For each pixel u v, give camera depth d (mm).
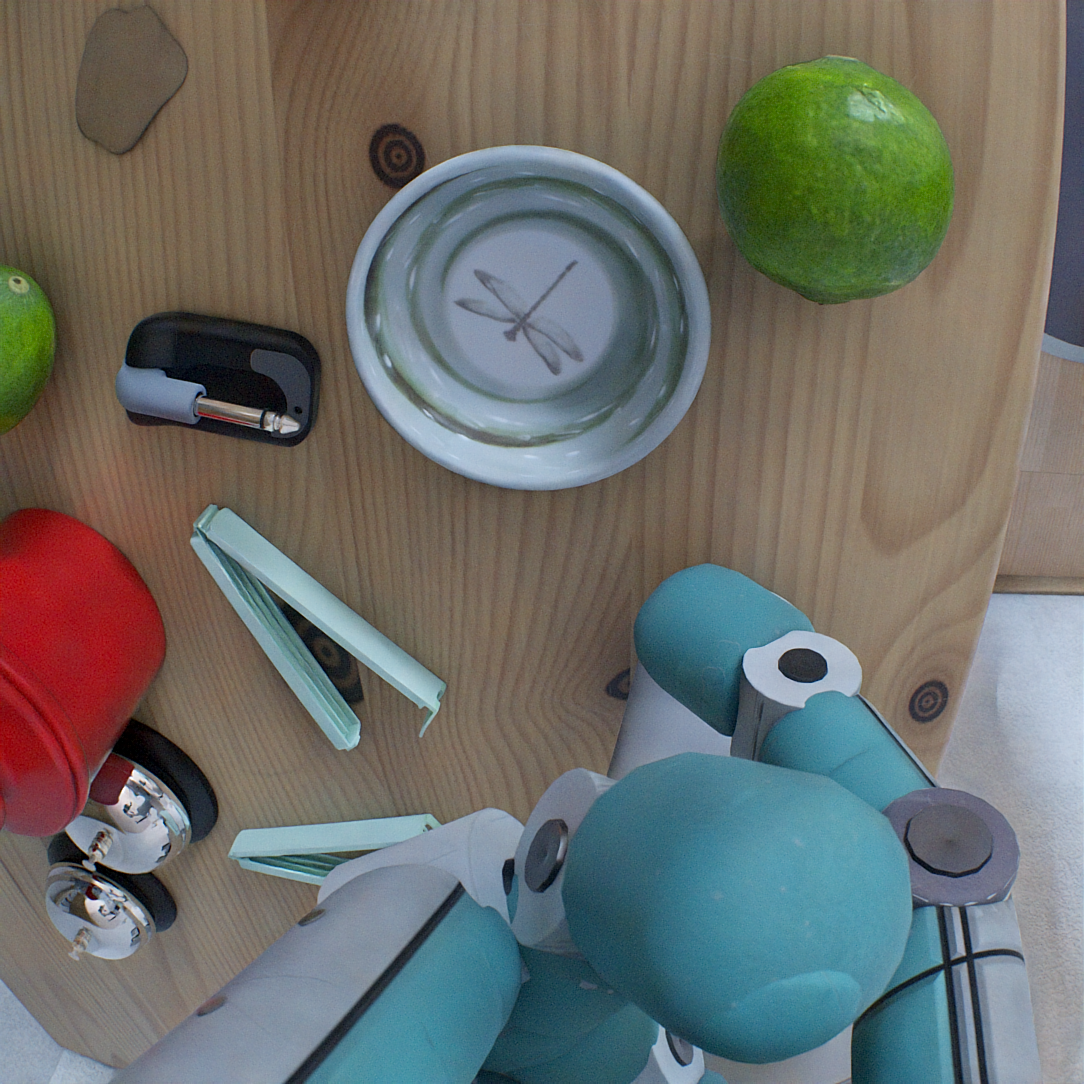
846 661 99
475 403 265
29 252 266
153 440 298
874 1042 62
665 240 221
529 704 335
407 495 296
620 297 244
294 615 329
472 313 252
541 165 215
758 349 255
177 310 272
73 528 316
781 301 247
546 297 247
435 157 238
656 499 285
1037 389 1133
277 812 393
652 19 210
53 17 221
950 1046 57
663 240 222
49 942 530
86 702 286
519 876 66
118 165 247
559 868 60
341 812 385
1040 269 228
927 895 70
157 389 261
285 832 394
